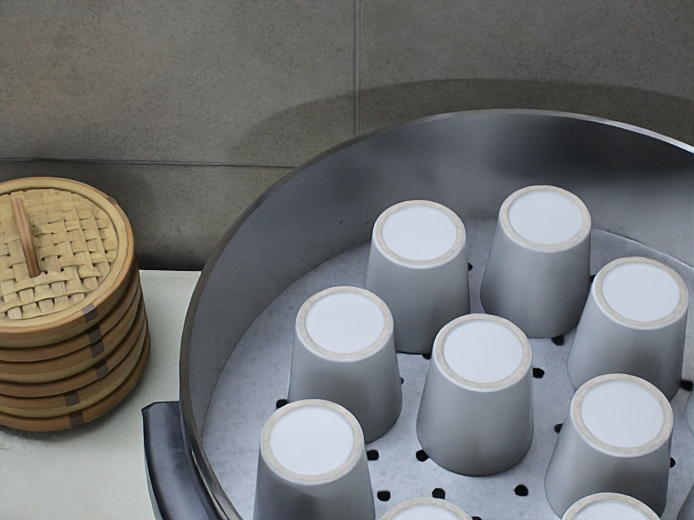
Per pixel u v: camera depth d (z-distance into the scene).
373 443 0.969
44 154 1.153
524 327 1.021
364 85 1.092
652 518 0.839
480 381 0.905
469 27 1.049
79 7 1.046
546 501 0.940
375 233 0.982
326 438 0.878
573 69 1.074
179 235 1.217
